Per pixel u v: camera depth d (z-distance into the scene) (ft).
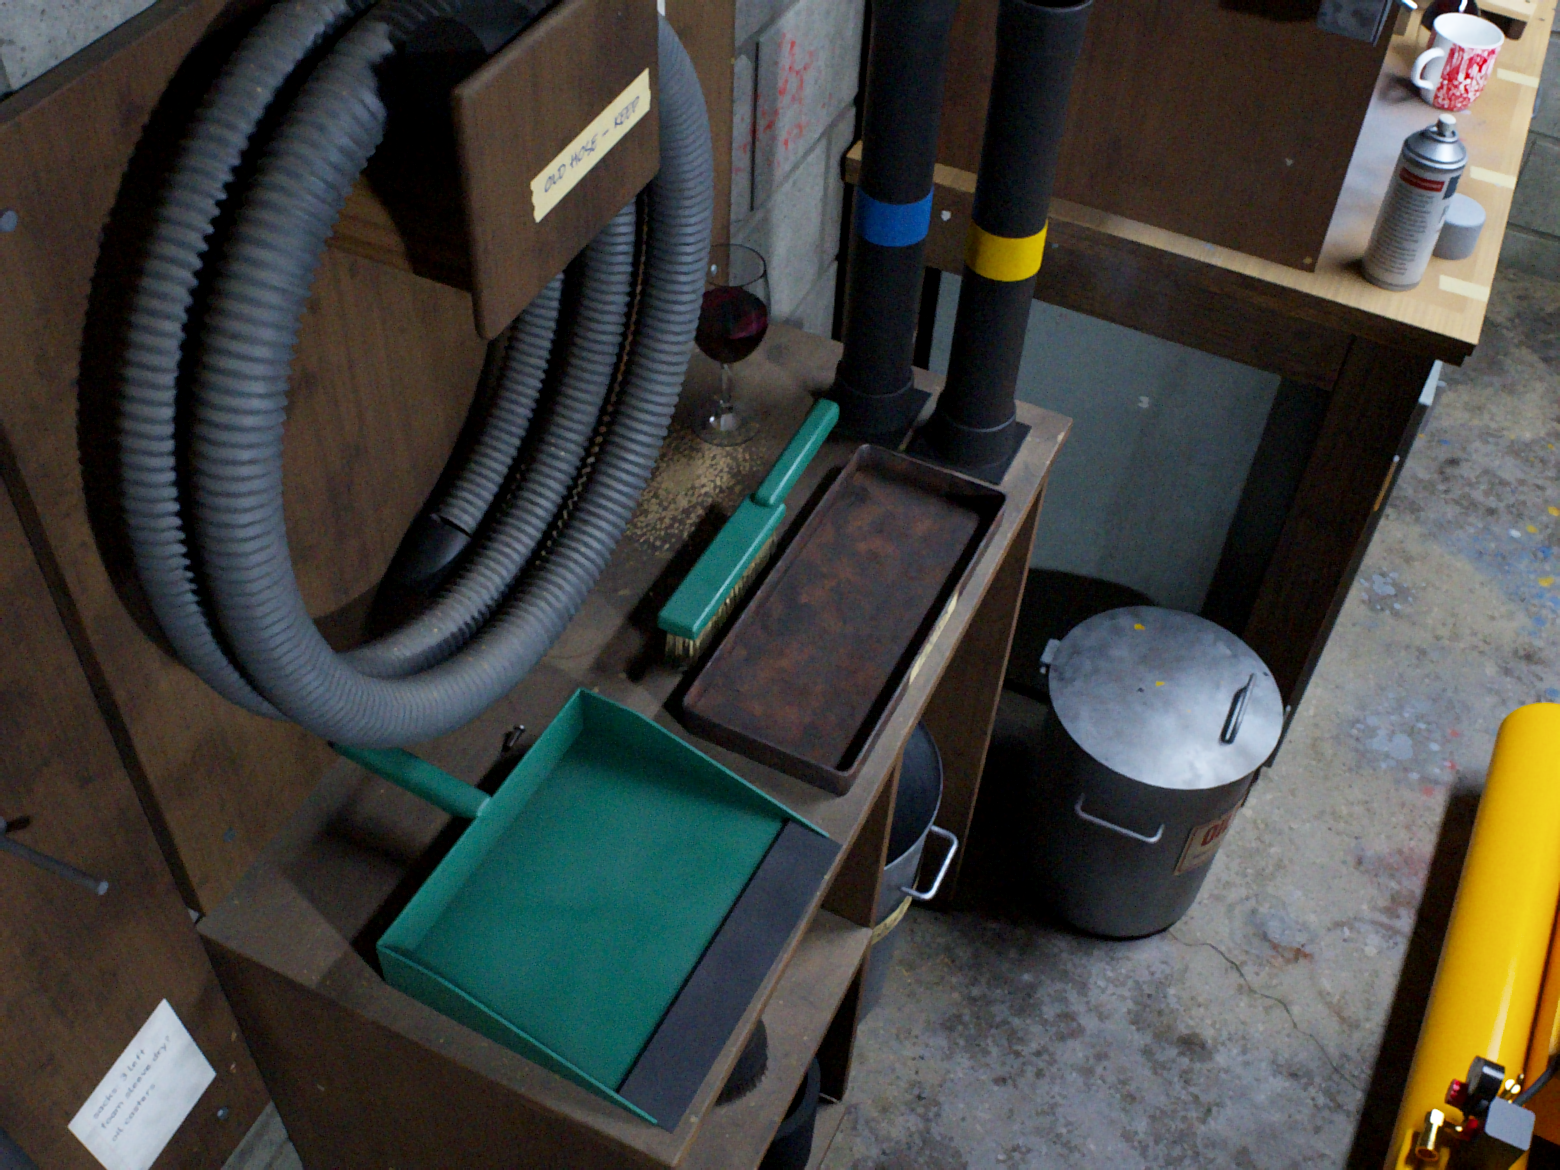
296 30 2.478
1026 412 4.927
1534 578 8.500
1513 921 6.197
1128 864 6.427
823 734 4.021
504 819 3.760
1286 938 6.908
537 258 2.624
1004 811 7.322
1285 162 5.277
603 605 4.307
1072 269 5.856
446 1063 3.419
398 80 2.452
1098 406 6.425
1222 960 6.823
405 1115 3.829
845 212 6.229
